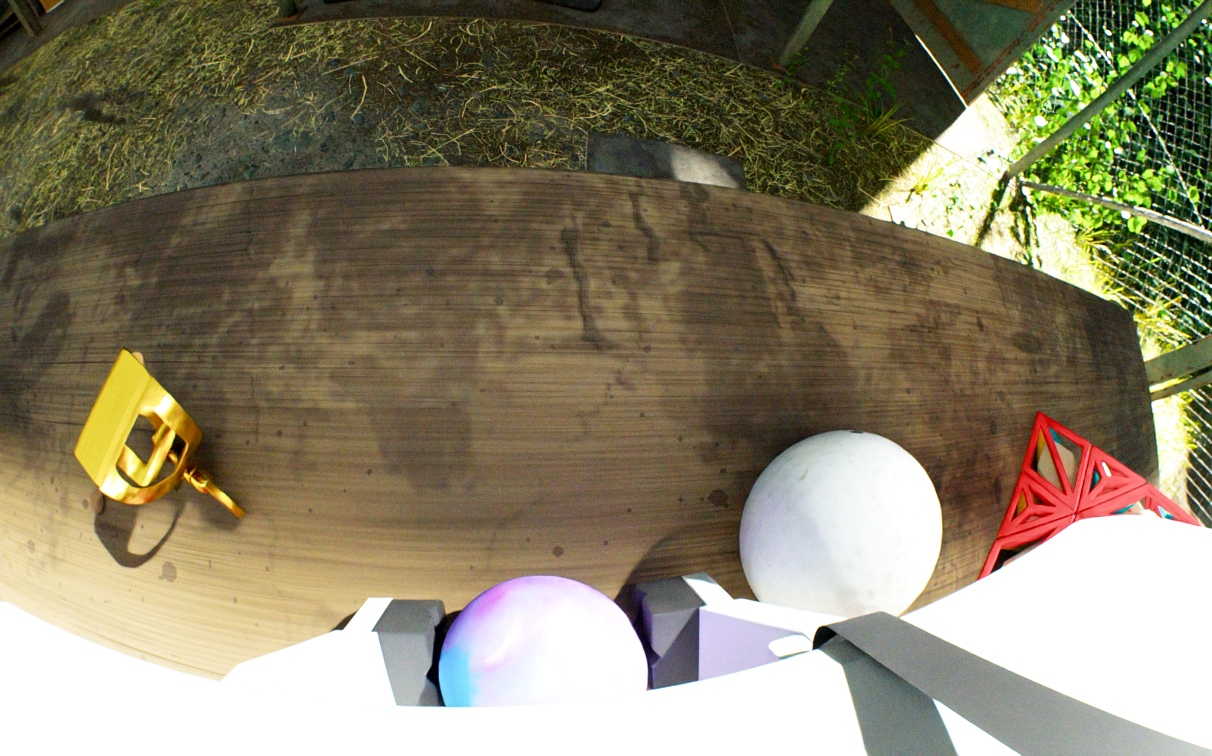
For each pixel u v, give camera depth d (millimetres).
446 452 97
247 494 86
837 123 1127
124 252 93
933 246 141
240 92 1015
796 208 131
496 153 1067
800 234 128
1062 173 1352
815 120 1319
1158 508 103
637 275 115
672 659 70
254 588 81
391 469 94
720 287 118
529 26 1225
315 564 86
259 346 95
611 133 1130
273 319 97
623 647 65
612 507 99
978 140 1599
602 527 98
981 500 117
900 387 121
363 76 1082
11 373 74
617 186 121
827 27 1563
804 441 86
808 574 68
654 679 70
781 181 1199
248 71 1039
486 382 102
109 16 1050
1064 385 143
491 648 60
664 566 98
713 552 100
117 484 56
